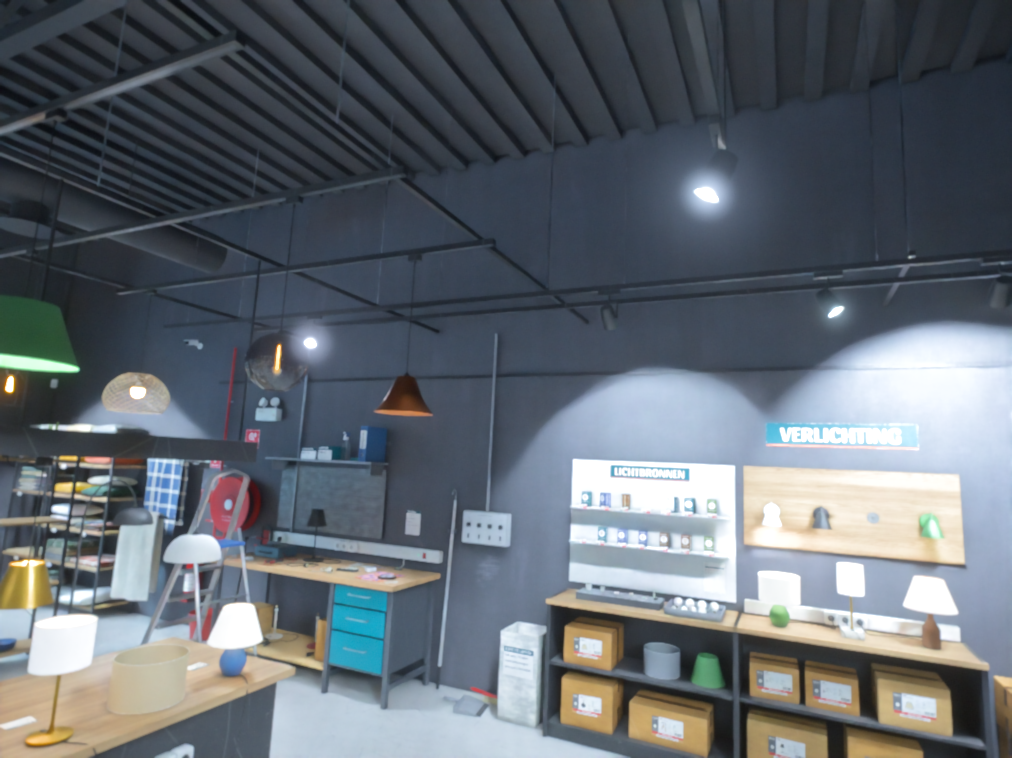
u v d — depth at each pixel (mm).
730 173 1807
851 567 3531
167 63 1767
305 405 6007
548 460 4808
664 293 4609
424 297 5579
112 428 6594
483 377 5166
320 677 4955
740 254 4409
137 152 5708
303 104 1991
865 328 3988
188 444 3120
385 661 4426
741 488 4166
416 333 5556
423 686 4861
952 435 3697
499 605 4800
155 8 3755
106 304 7731
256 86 4481
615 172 4939
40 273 7796
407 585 4609
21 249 3535
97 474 7276
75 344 7894
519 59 4049
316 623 5216
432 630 5022
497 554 4874
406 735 3984
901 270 3287
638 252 4749
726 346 4353
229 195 6410
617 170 4934
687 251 4582
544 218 5160
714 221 4528
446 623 4976
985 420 3638
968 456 3647
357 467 5613
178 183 6177
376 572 4936
